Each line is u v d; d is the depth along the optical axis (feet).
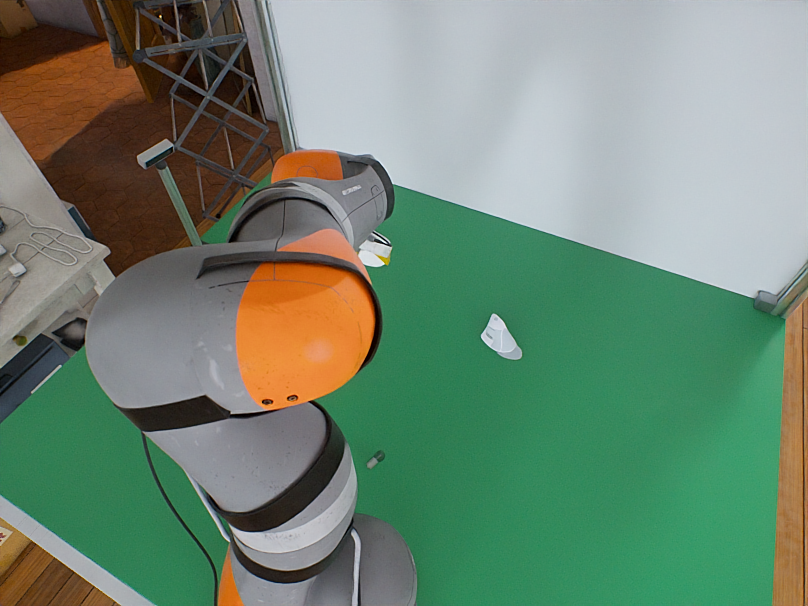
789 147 3.585
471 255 4.952
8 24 14.172
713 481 3.544
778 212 3.937
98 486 3.573
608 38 3.631
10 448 3.758
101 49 13.881
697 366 4.133
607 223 4.732
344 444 1.636
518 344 4.290
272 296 1.137
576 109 4.105
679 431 3.781
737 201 4.026
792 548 5.786
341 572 1.908
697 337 4.312
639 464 3.628
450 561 3.246
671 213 4.362
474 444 3.738
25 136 11.259
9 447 3.763
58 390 4.062
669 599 3.095
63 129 11.410
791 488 6.213
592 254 4.941
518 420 3.854
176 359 1.138
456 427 3.824
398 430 3.814
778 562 5.697
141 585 3.178
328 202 1.837
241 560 1.663
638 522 3.380
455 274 4.798
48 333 6.942
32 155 10.795
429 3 4.048
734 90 3.495
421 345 4.295
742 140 3.695
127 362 1.174
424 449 3.718
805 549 5.777
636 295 4.610
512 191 4.977
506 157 4.734
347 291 1.225
